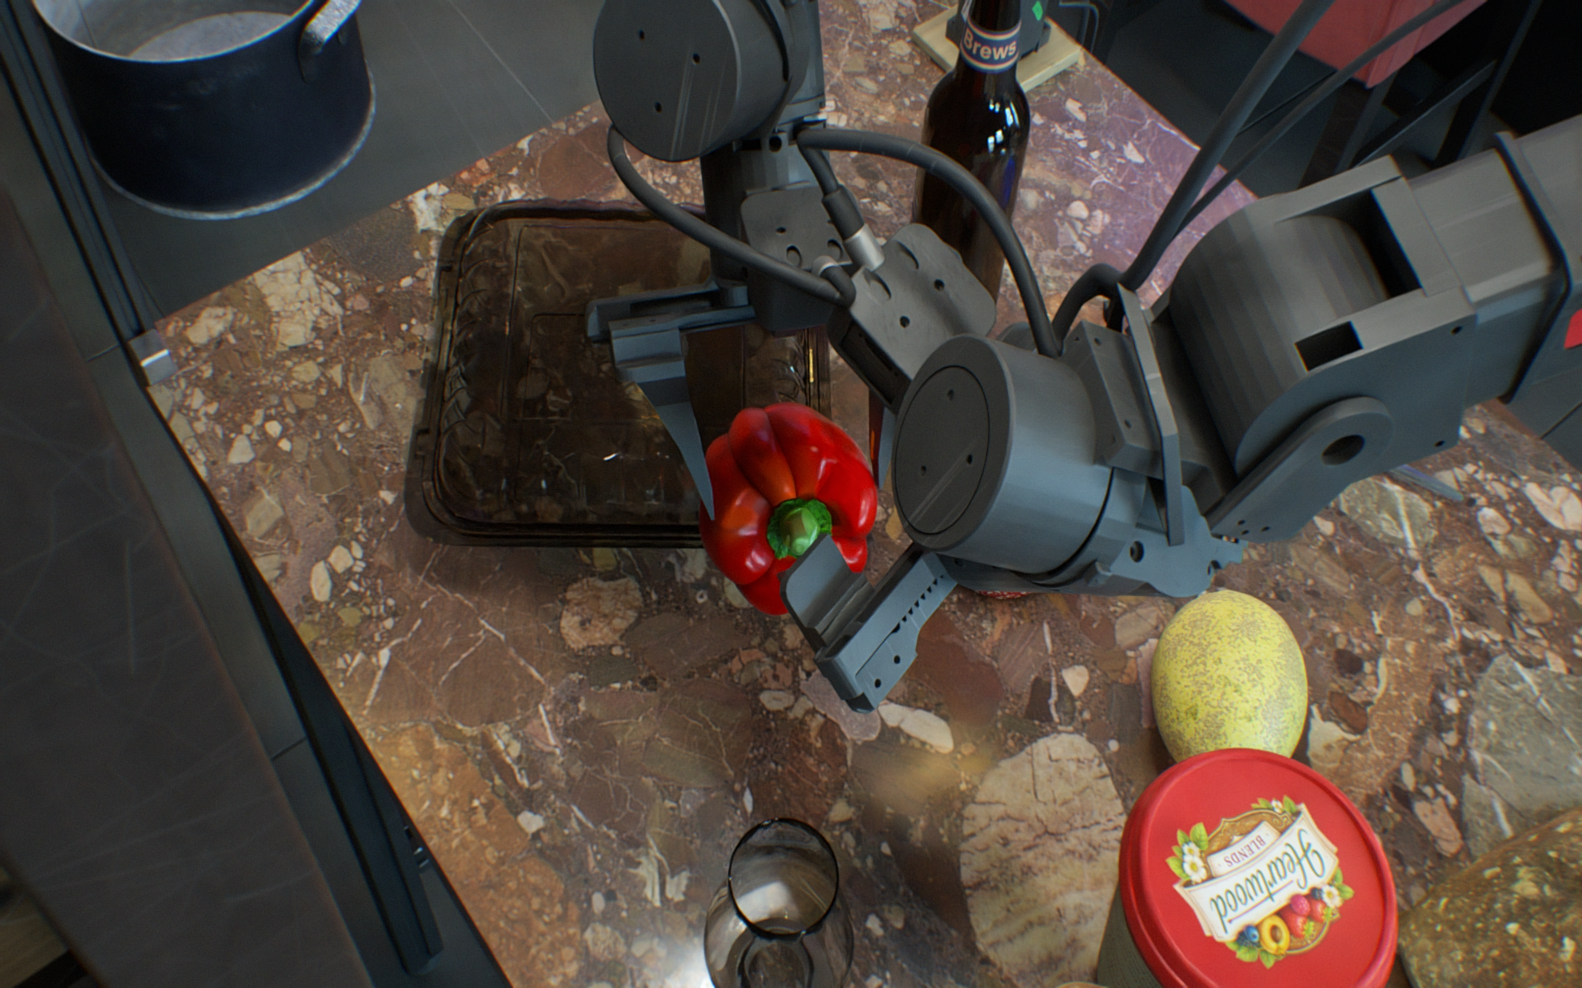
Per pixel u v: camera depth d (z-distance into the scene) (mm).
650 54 554
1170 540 458
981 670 789
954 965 704
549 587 804
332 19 1954
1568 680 804
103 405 164
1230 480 464
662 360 636
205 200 2057
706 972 697
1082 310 930
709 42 544
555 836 729
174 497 1830
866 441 867
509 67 2272
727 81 546
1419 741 780
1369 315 425
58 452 162
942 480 461
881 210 968
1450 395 444
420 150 2169
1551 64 2210
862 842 734
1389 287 459
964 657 793
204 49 2253
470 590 800
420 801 735
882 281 526
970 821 743
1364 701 791
